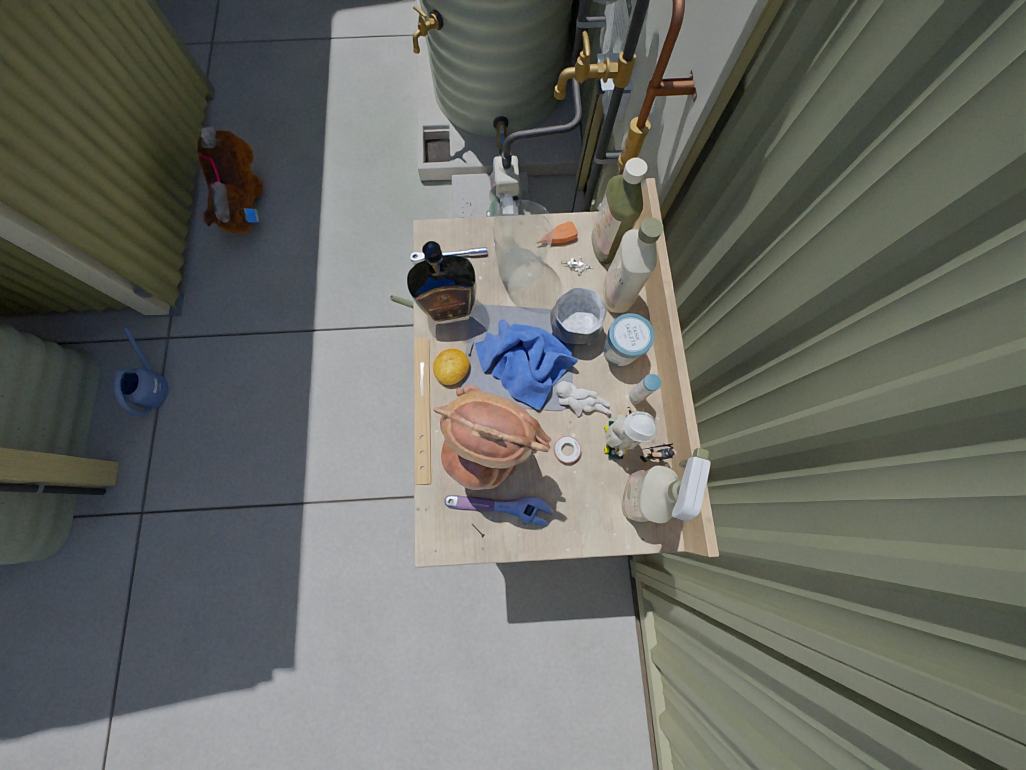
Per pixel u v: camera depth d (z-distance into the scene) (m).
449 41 1.692
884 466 0.565
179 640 1.563
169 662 1.545
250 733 1.491
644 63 1.084
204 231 1.990
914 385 0.496
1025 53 0.398
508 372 0.887
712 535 0.745
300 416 1.773
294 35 2.293
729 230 0.904
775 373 0.780
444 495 0.858
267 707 1.511
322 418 1.771
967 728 0.448
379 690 1.525
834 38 0.610
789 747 0.799
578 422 0.896
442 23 1.629
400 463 1.726
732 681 0.991
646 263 0.786
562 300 0.889
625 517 0.848
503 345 0.868
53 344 1.671
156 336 1.860
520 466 0.873
